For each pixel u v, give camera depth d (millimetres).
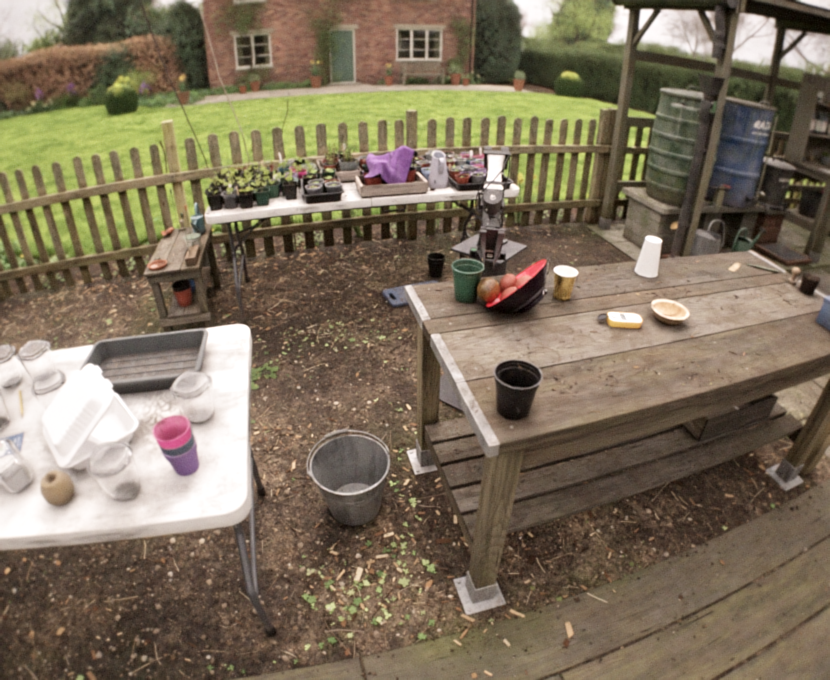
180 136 8741
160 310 2698
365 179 2767
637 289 1672
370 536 1716
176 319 2740
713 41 2658
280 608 1455
